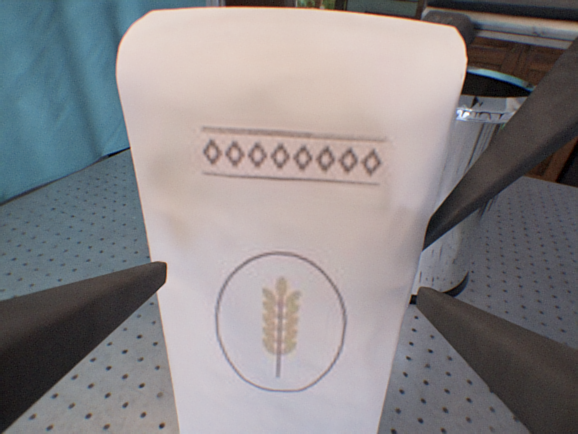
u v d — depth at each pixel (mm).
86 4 734
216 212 115
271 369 149
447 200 148
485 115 391
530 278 618
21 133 693
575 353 60
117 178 802
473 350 73
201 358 150
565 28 148
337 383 151
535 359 57
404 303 137
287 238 117
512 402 60
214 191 112
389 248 119
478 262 644
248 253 121
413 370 454
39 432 365
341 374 148
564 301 577
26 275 541
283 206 113
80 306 61
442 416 407
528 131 138
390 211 113
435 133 105
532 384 56
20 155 704
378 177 108
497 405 423
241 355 146
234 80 102
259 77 102
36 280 534
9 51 631
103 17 776
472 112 390
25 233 622
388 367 153
